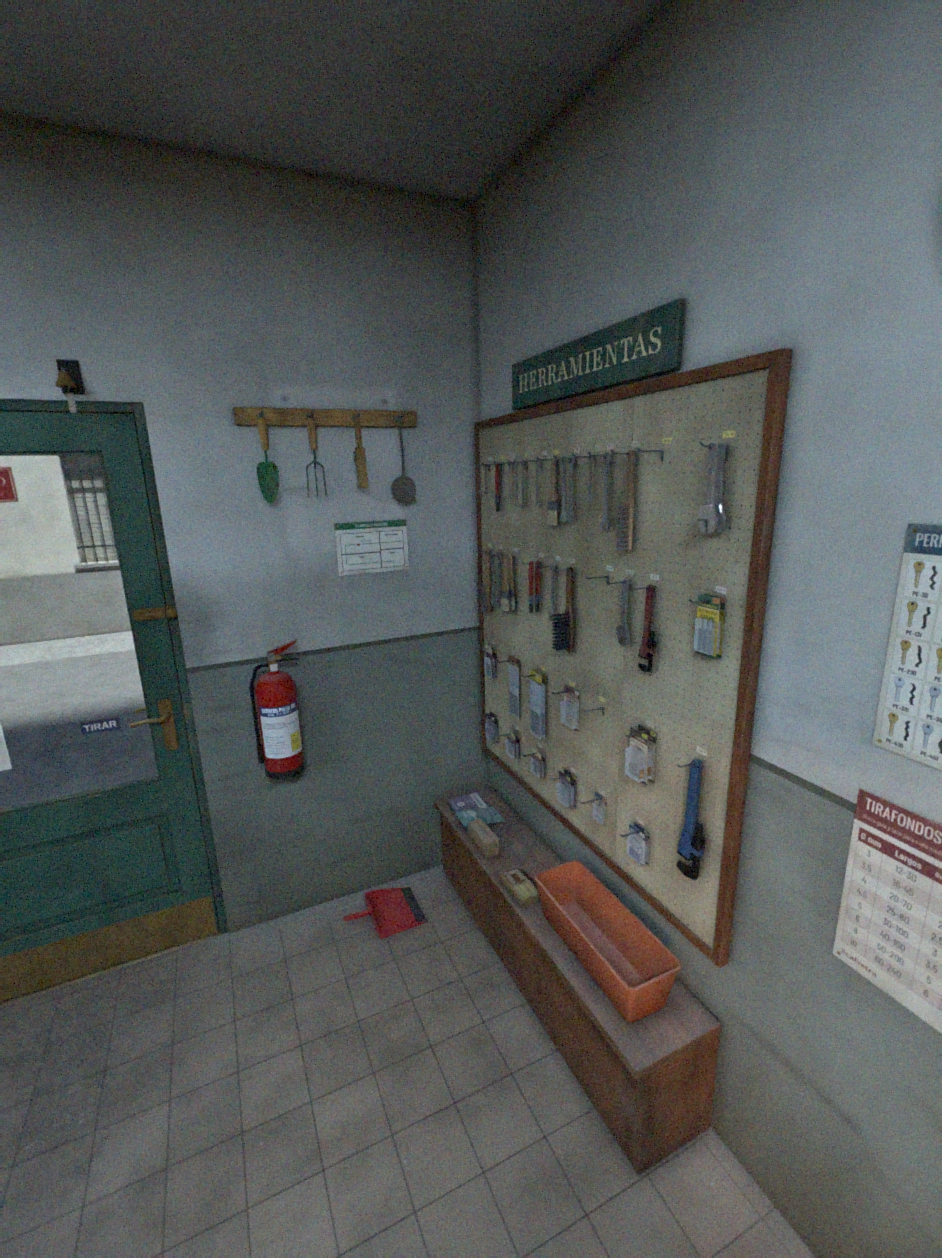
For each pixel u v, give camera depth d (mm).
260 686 2119
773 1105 1429
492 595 2324
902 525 994
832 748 1165
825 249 1051
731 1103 1564
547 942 1837
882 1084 1161
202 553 2062
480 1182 1538
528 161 1846
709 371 1271
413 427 2287
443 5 1280
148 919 2276
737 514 1263
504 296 2087
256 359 2001
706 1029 1534
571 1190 1515
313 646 2308
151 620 2050
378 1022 2003
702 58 1229
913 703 1012
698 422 1327
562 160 1692
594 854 2026
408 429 2281
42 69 1437
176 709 2151
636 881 1771
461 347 2300
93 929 2196
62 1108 1754
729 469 1266
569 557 1873
